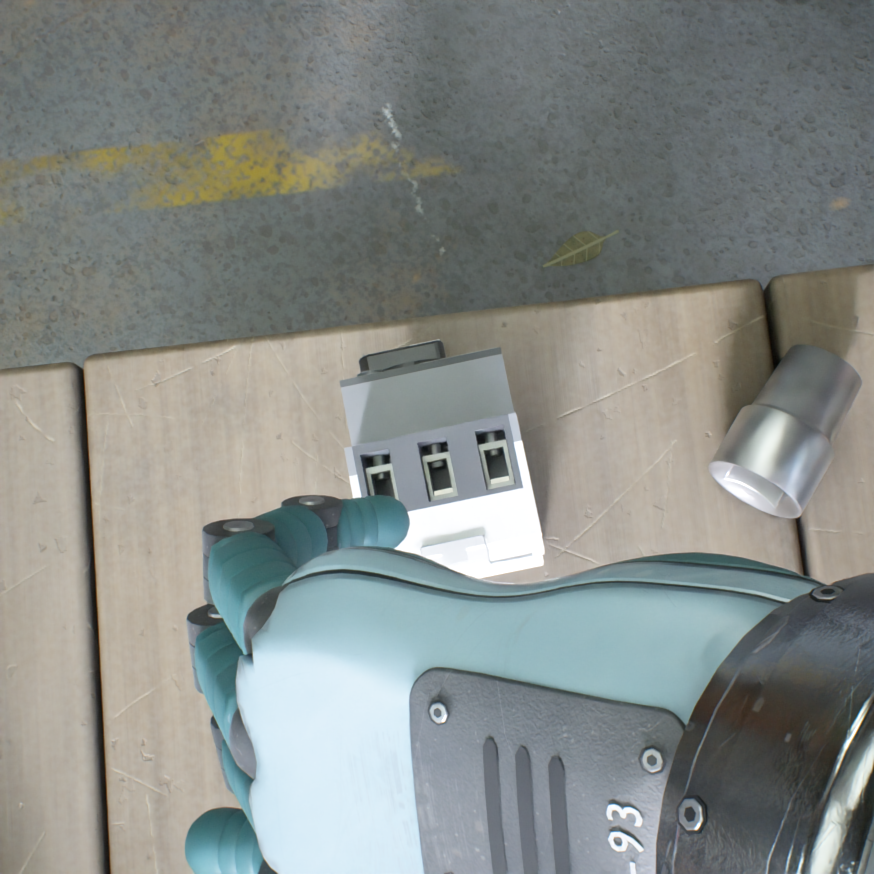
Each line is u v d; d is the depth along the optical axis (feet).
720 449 1.324
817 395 1.309
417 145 4.226
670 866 0.500
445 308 4.139
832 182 4.118
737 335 1.410
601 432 1.404
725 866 0.455
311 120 4.262
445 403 1.210
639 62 4.218
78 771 1.387
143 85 4.317
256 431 1.429
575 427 1.407
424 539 1.129
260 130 4.268
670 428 1.400
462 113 4.232
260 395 1.435
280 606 0.652
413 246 4.176
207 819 0.818
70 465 1.437
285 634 0.638
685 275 4.105
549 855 0.565
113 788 1.382
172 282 4.211
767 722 0.461
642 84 4.206
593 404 1.409
